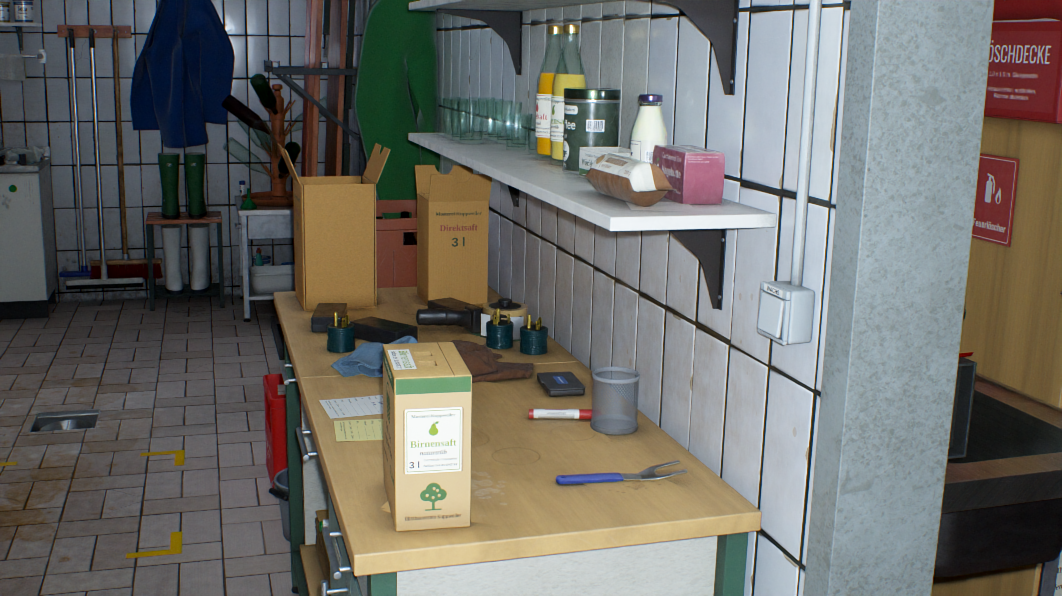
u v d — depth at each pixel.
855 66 1.309
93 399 4.644
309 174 5.325
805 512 1.491
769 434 1.576
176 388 4.828
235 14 6.355
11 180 5.749
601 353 2.245
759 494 1.617
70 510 3.526
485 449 1.783
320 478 2.970
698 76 1.755
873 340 1.352
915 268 1.348
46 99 6.155
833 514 1.396
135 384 4.868
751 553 1.643
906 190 1.321
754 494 1.627
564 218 2.442
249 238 5.971
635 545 1.561
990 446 1.946
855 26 1.305
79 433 4.231
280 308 2.709
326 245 2.669
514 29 2.706
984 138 2.541
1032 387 2.420
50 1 6.053
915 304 1.359
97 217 6.367
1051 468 1.607
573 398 2.058
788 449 1.525
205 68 6.259
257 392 4.804
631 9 2.016
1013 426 1.891
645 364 2.020
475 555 1.445
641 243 2.021
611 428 1.863
